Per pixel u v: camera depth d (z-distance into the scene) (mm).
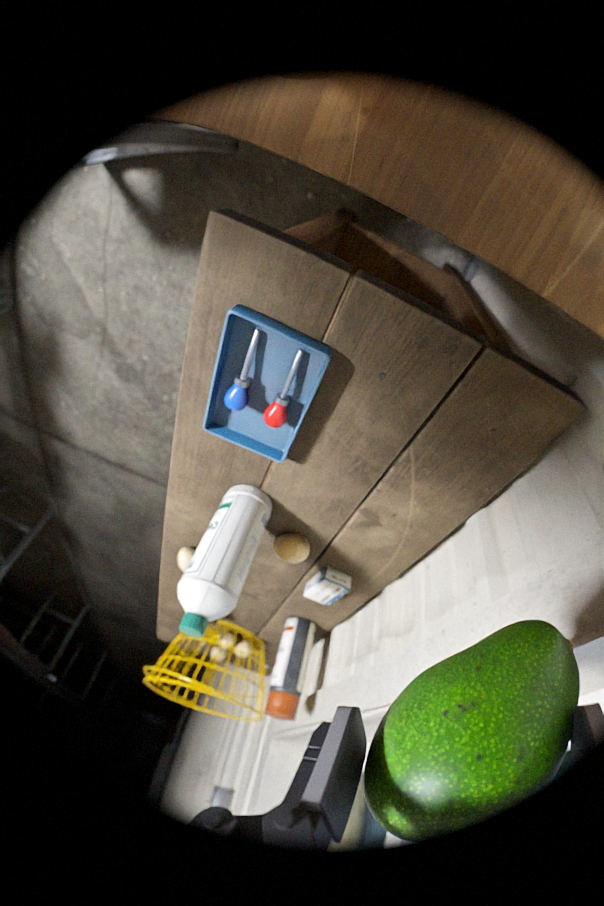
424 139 158
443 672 104
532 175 158
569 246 177
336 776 82
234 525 413
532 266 189
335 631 727
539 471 383
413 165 167
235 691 1677
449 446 370
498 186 166
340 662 674
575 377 381
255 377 350
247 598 704
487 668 97
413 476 407
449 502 425
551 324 434
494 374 309
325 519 488
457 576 448
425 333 296
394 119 153
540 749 78
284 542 495
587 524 293
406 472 404
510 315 599
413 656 421
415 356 311
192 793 1574
